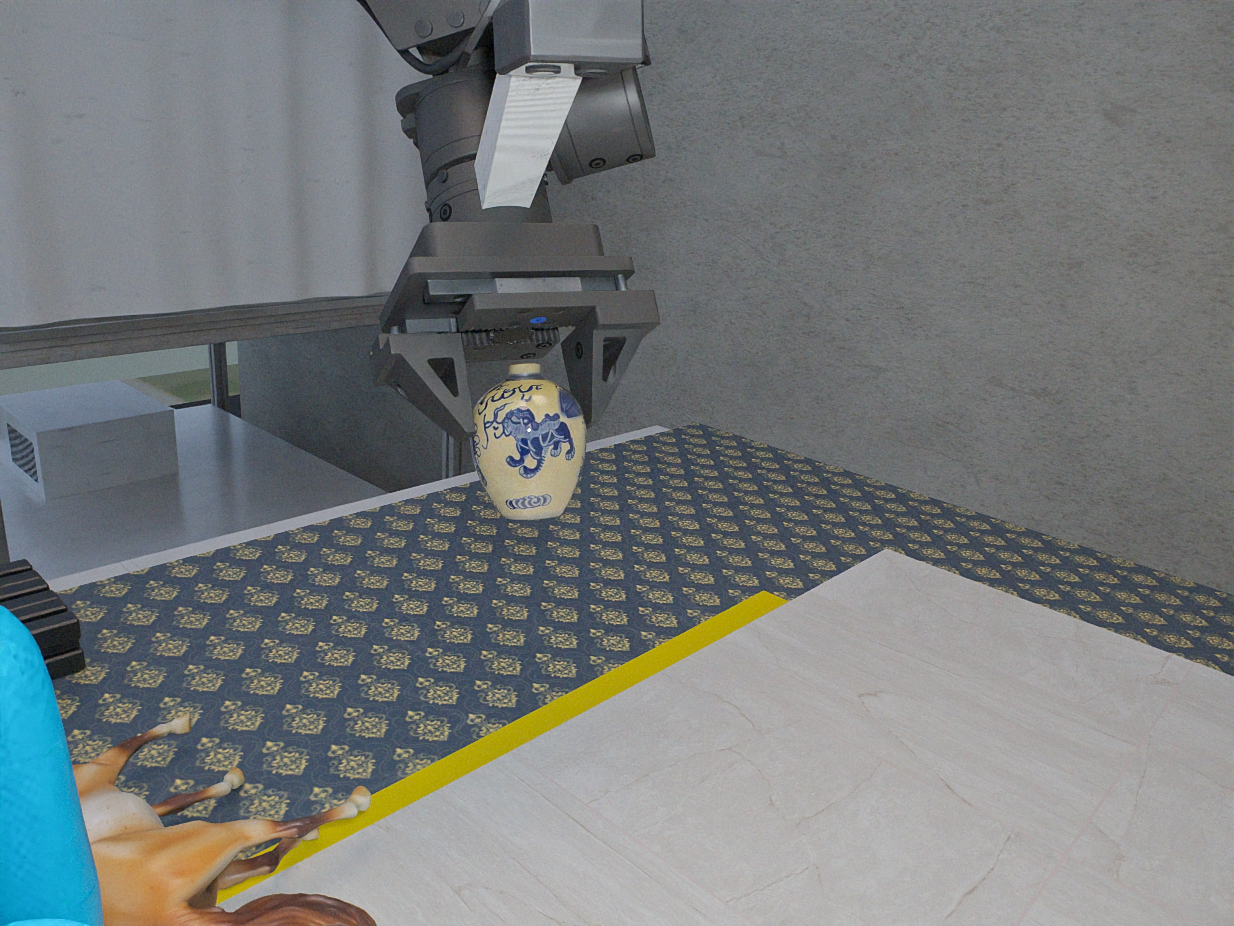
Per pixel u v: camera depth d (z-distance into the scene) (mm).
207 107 1641
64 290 1554
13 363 1537
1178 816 556
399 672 658
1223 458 1412
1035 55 1478
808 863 502
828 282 1809
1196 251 1382
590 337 423
